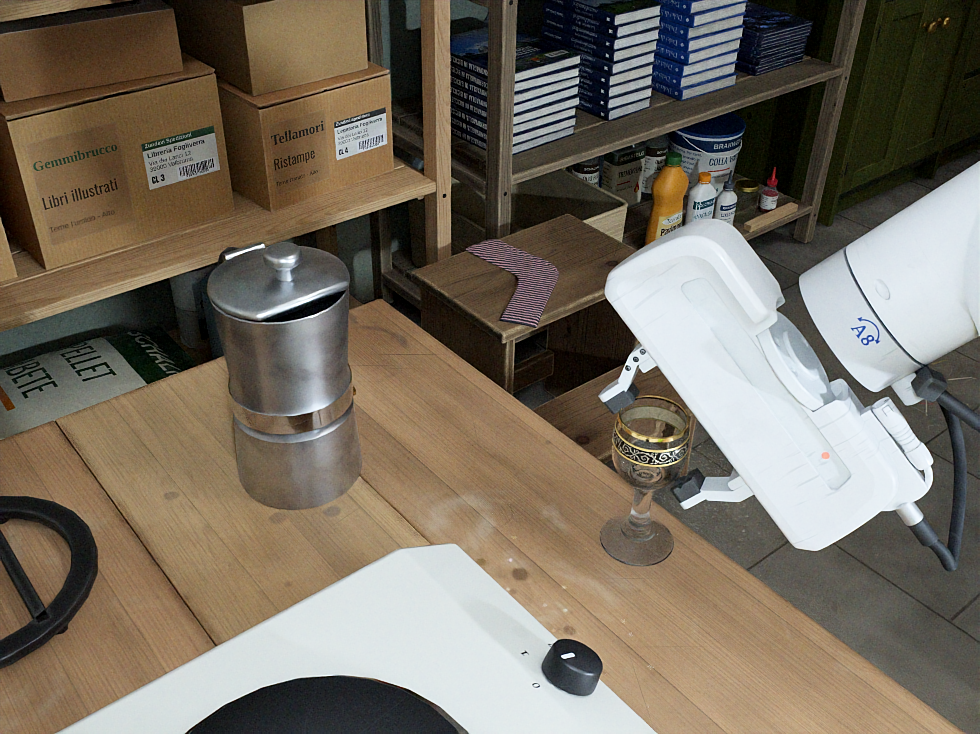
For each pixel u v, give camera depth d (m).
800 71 2.596
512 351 1.768
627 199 2.812
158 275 1.634
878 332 0.504
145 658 0.588
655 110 2.354
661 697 0.572
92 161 1.591
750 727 0.557
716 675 0.585
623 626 0.614
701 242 0.536
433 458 0.739
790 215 2.809
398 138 2.262
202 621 0.611
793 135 2.999
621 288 0.567
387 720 0.473
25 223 1.615
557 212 2.564
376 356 0.845
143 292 2.196
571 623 0.615
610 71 2.223
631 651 0.598
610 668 0.588
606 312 2.043
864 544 1.932
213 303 0.615
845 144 2.871
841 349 0.514
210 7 1.721
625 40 2.210
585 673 0.505
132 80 1.607
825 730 0.556
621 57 2.230
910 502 0.562
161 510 0.690
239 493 0.705
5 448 0.740
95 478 0.719
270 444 0.662
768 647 0.603
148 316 2.232
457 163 2.138
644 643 0.604
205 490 0.707
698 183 2.579
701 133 2.783
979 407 2.296
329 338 0.631
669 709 0.566
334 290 0.627
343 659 0.517
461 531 0.678
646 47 2.269
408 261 2.559
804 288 0.531
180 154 1.686
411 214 2.456
